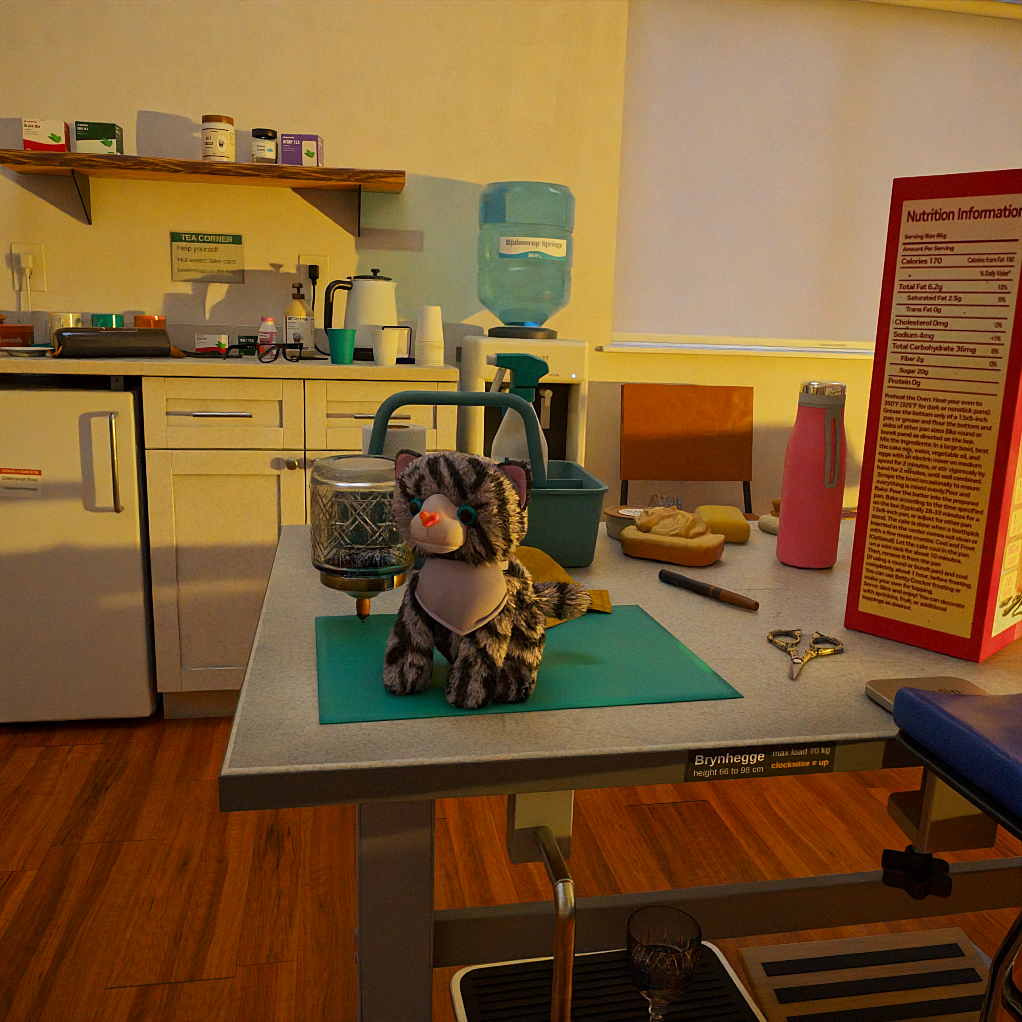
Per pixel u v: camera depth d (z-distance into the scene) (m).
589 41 2.651
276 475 2.180
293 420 2.154
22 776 2.008
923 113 2.969
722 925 1.088
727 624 0.879
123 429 2.097
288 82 2.526
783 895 1.095
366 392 2.172
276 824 1.858
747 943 1.543
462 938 1.025
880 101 2.935
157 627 2.196
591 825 1.895
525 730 0.637
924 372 0.795
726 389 2.794
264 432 2.148
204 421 2.124
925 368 0.794
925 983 1.276
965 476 0.781
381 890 0.956
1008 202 0.731
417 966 0.983
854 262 3.033
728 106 2.848
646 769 0.618
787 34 2.835
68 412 2.068
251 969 1.441
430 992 0.993
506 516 0.646
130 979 1.408
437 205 2.669
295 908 1.595
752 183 2.913
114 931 1.517
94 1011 1.340
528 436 1.115
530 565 0.915
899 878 0.709
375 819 0.938
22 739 2.180
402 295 2.704
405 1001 0.990
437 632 0.689
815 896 1.104
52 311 2.537
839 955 1.309
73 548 2.132
